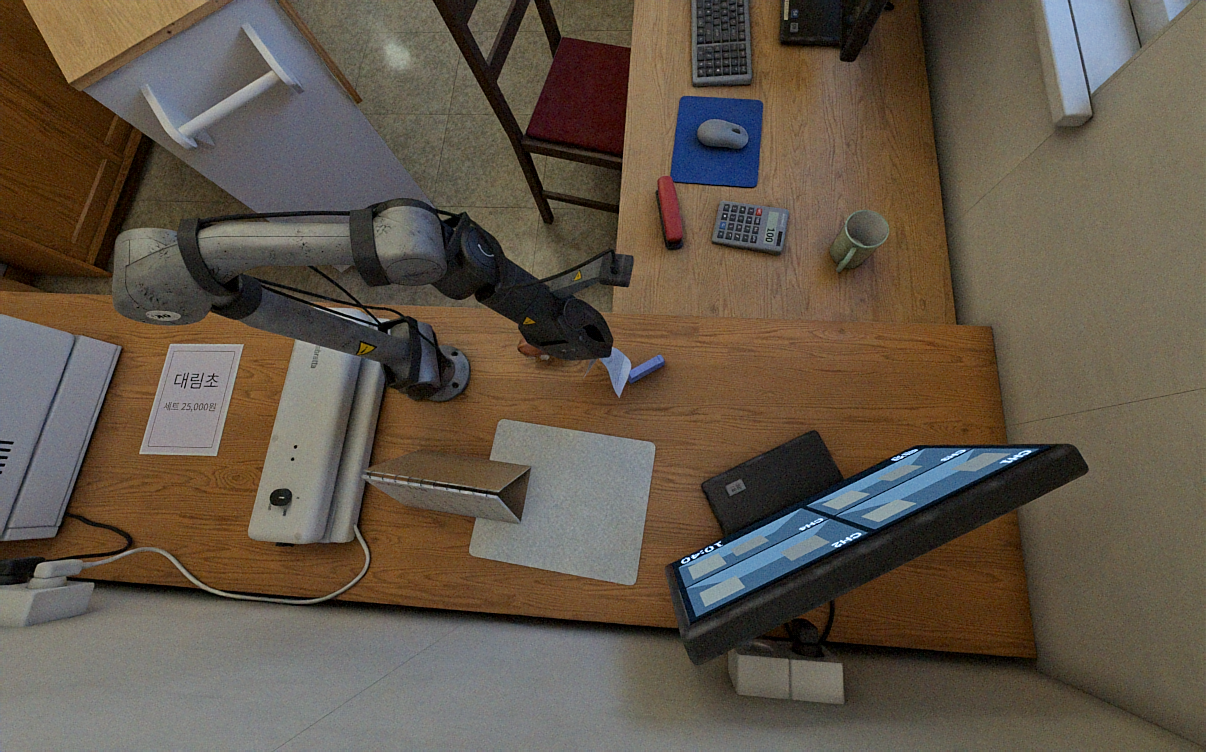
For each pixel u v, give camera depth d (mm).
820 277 960
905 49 1087
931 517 461
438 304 1802
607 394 853
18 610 628
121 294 411
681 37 1136
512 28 1286
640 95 1100
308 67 1205
